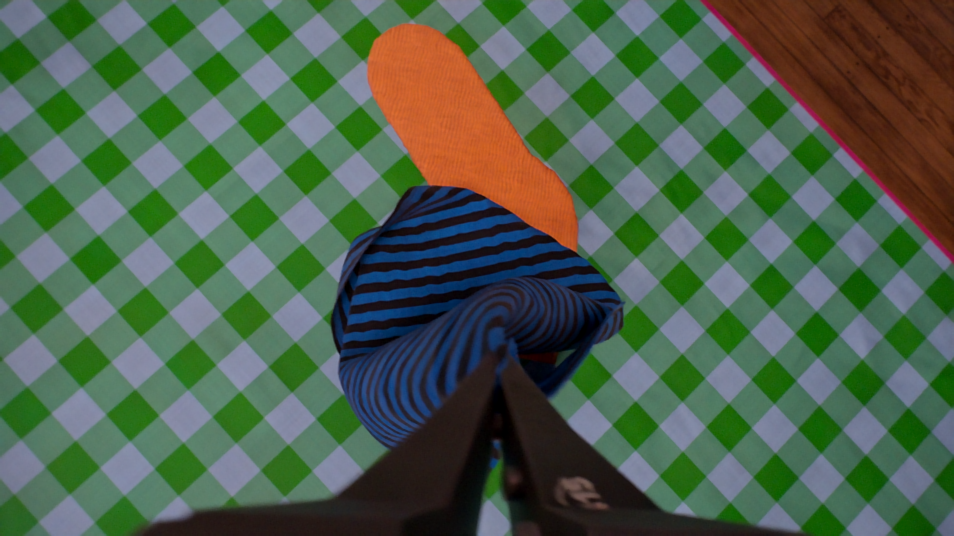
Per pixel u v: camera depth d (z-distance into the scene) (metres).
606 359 0.339
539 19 0.360
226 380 0.322
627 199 0.351
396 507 0.059
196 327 0.324
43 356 0.316
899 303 0.357
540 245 0.331
